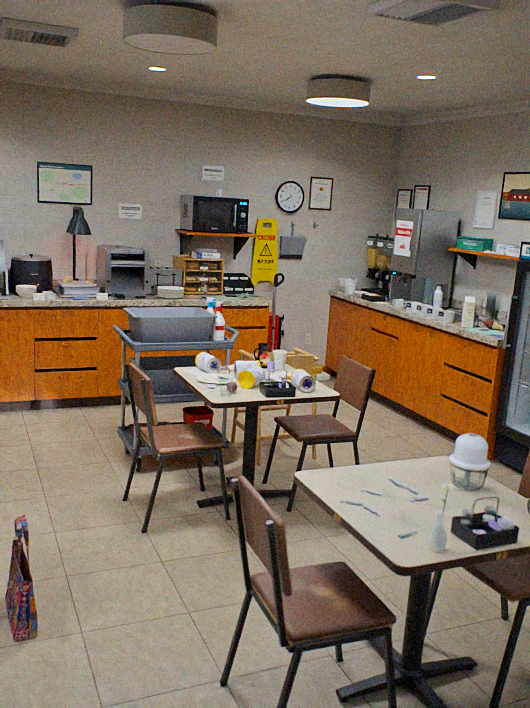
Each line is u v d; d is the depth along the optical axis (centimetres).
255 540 237.8
